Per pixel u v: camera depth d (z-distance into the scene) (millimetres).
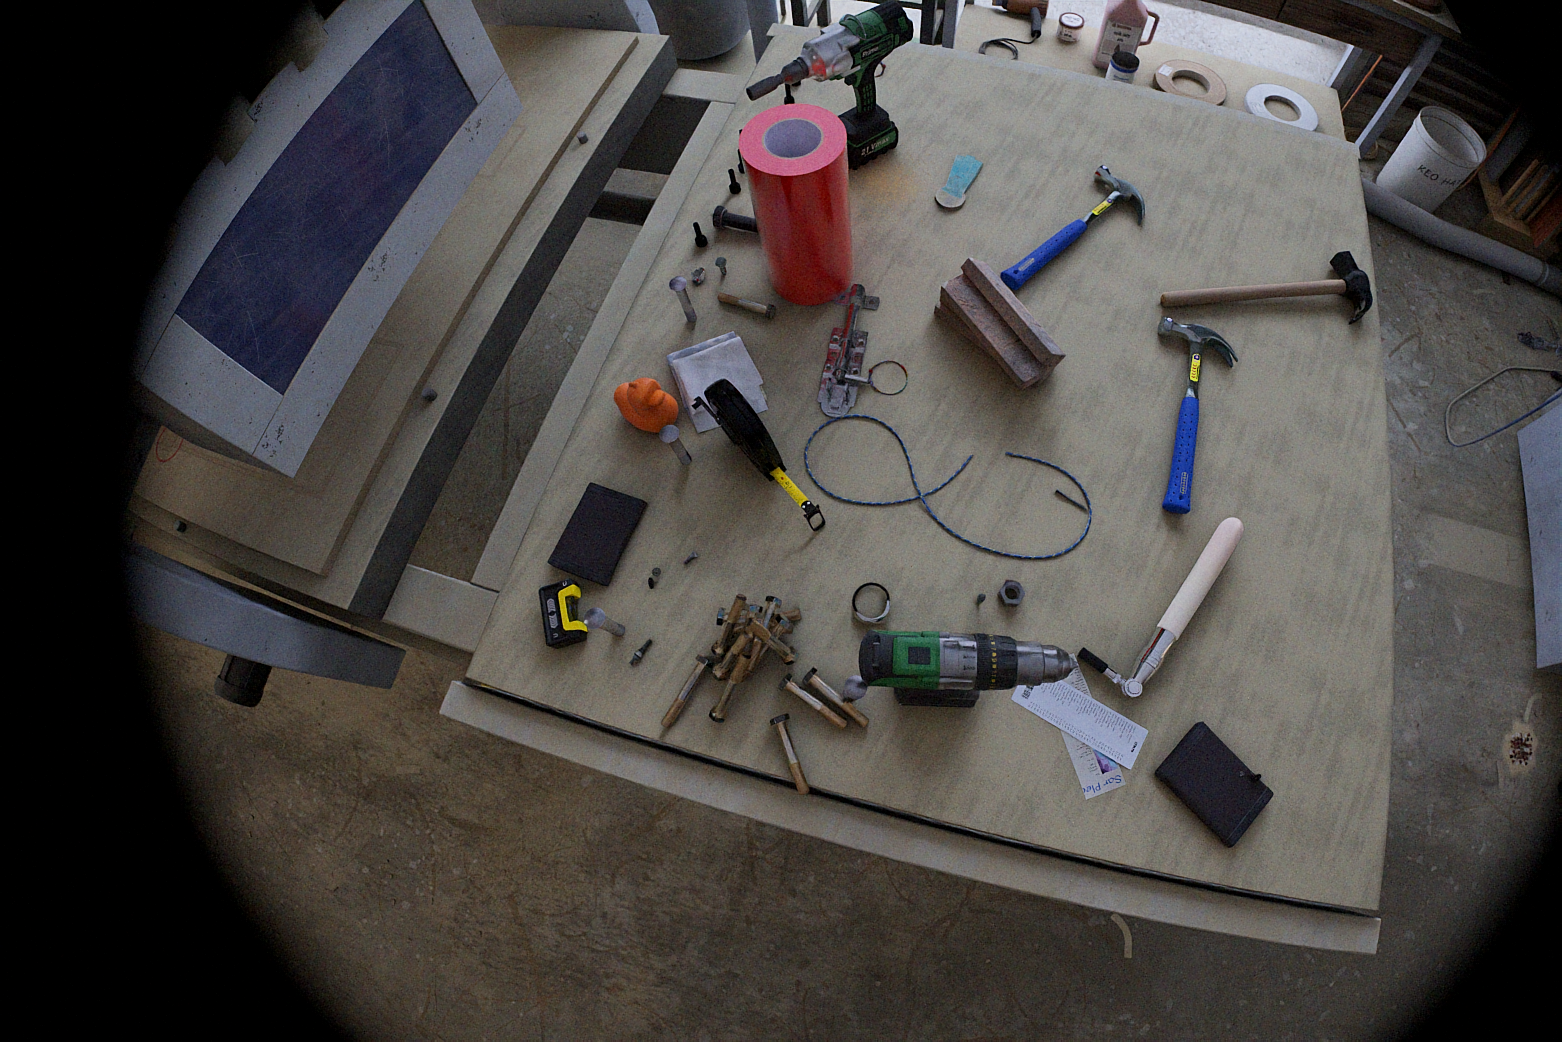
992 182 1167
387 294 816
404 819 1580
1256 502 944
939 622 881
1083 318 1059
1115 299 1074
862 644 661
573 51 1319
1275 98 2282
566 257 2234
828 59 956
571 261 2228
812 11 2501
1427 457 1963
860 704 843
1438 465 1953
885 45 993
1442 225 2197
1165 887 777
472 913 1503
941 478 957
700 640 872
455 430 1054
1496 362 2104
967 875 785
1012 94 1257
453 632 970
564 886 1535
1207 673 856
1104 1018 1430
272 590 1065
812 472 960
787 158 836
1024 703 843
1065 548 919
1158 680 853
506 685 848
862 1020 1435
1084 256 1106
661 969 1471
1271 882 760
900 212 1140
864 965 1480
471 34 816
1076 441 979
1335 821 784
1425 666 1724
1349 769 807
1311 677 852
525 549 920
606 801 1611
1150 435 983
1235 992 1441
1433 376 2075
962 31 2393
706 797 818
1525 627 1758
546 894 1526
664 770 829
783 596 893
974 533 926
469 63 831
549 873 1545
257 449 678
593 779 1630
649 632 875
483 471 1939
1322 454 973
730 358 1014
